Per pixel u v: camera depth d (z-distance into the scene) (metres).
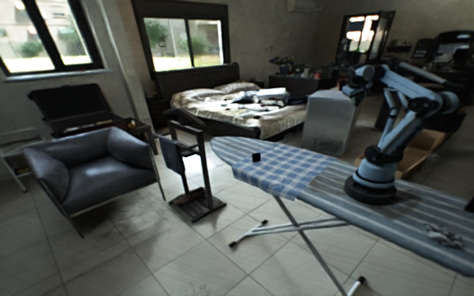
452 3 4.315
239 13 4.448
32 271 1.462
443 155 2.694
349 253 1.505
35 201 2.141
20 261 1.535
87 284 1.369
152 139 2.828
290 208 1.930
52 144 1.837
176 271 1.428
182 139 3.427
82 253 1.577
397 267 1.402
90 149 1.947
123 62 2.653
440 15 4.492
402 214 0.748
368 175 0.772
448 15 4.418
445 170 2.392
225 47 4.625
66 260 1.530
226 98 3.853
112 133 2.032
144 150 1.739
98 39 2.531
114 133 2.014
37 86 2.367
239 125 2.985
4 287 1.369
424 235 0.666
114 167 1.824
